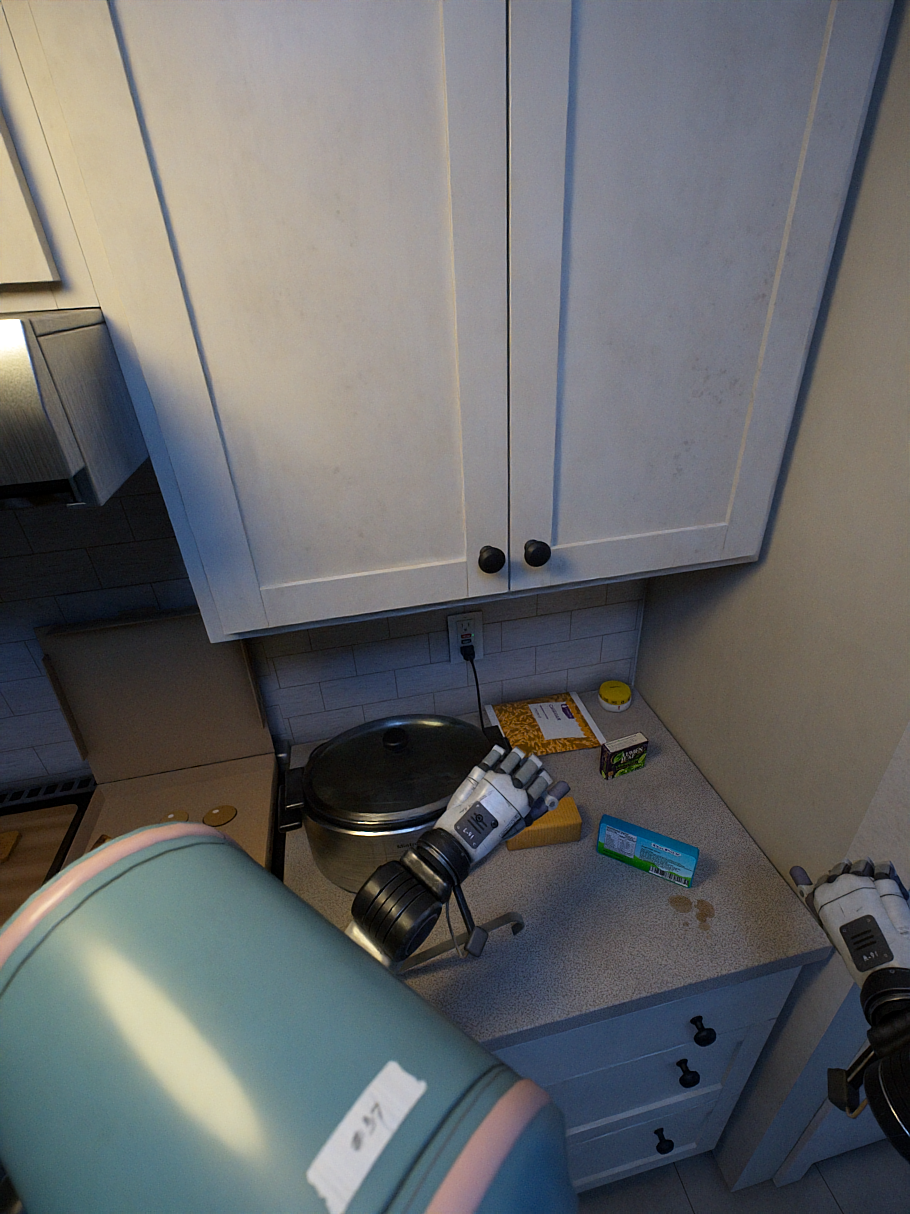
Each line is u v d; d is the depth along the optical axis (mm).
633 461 711
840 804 774
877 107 585
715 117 549
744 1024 912
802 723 821
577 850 959
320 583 695
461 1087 183
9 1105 196
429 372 609
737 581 916
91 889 236
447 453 656
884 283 606
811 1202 1229
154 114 466
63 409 429
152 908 229
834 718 762
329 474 640
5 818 1056
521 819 641
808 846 847
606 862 937
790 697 837
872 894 532
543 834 950
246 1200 156
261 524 652
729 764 1013
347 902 900
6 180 462
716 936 827
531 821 659
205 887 242
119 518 909
